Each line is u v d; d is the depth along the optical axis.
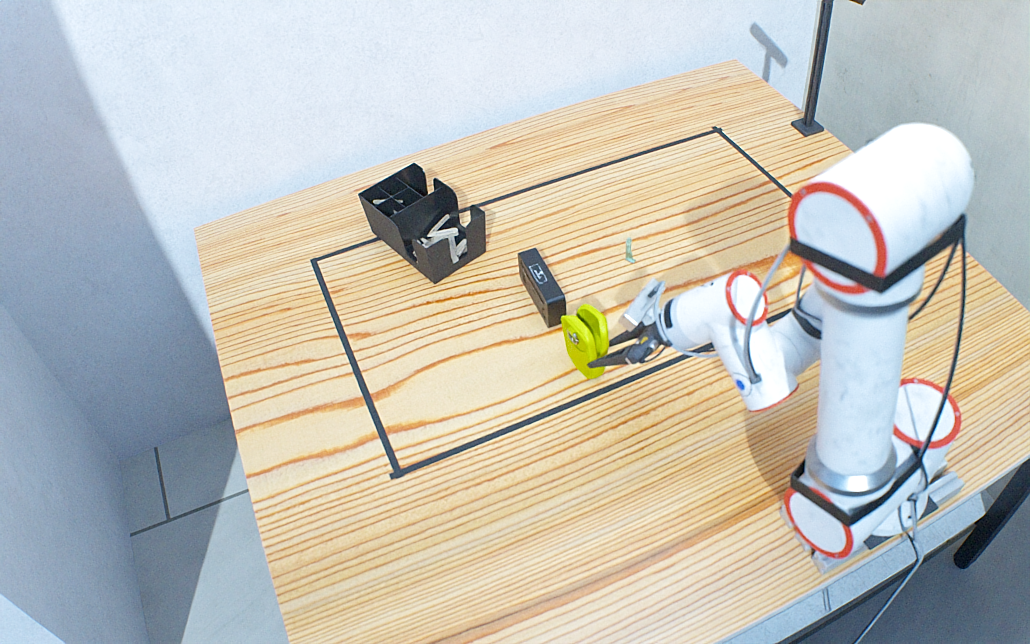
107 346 1.932
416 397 1.390
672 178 1.734
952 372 0.841
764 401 1.051
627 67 2.029
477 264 1.602
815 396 1.310
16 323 1.765
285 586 1.165
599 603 1.107
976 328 1.370
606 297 1.510
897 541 1.119
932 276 1.469
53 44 1.392
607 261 1.575
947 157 0.697
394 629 1.107
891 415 0.840
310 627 1.117
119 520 2.003
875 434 0.844
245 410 1.403
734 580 1.108
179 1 1.454
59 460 1.739
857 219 0.669
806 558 1.116
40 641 1.327
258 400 1.416
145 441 2.207
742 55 2.157
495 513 1.223
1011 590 1.685
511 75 1.905
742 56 2.160
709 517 1.182
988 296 1.420
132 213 1.723
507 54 1.860
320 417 1.378
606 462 1.267
